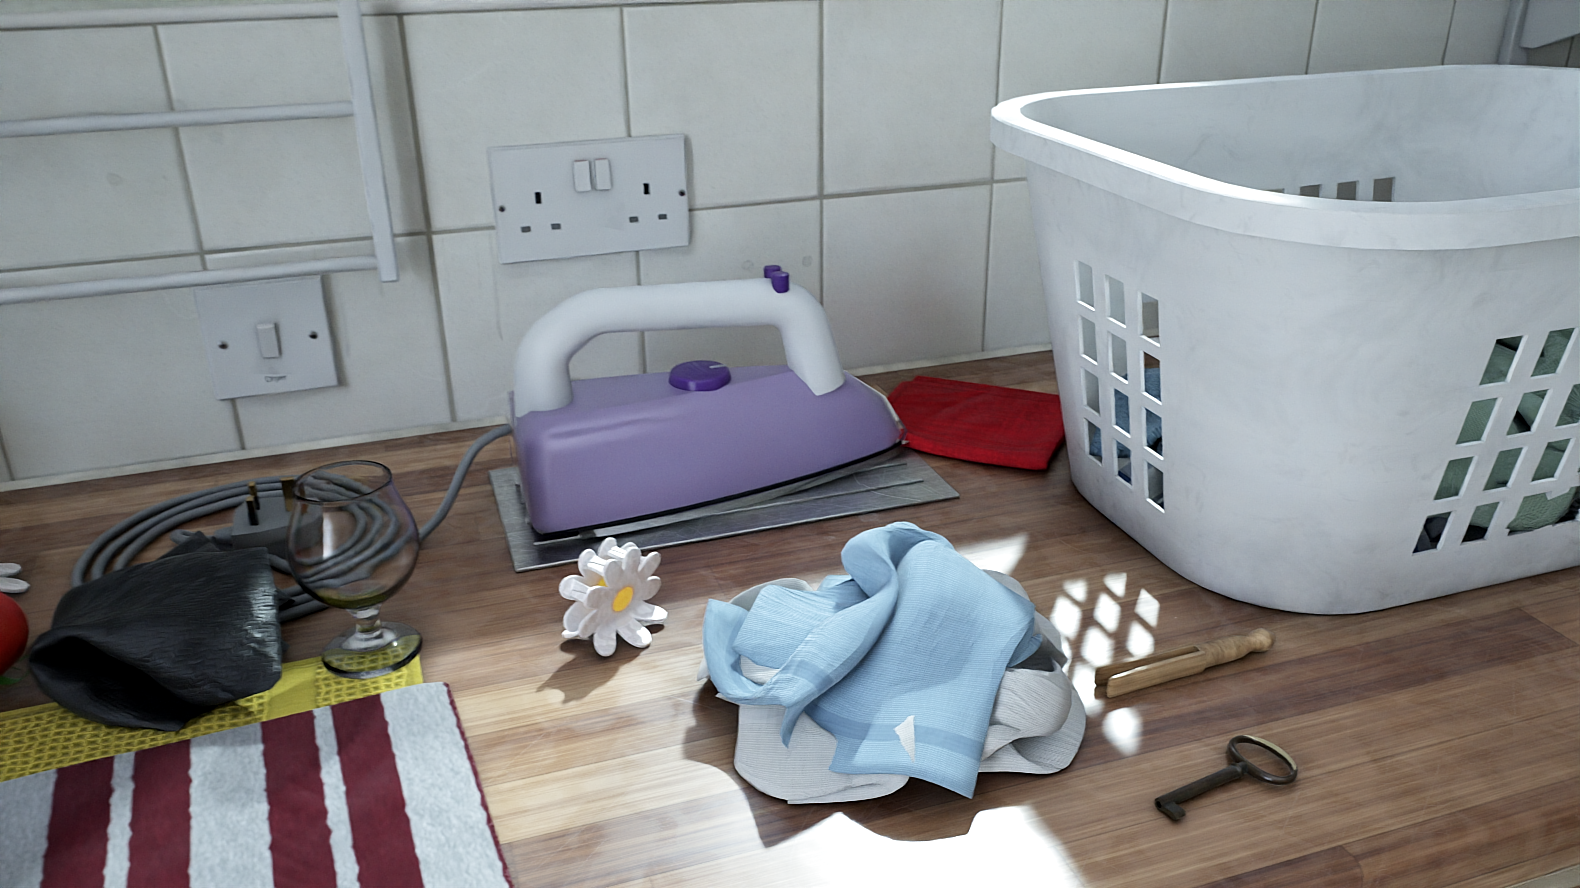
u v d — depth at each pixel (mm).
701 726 620
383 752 597
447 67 863
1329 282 586
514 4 859
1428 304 587
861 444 870
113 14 784
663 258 968
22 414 861
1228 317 628
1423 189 960
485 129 887
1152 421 847
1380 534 671
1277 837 544
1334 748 599
